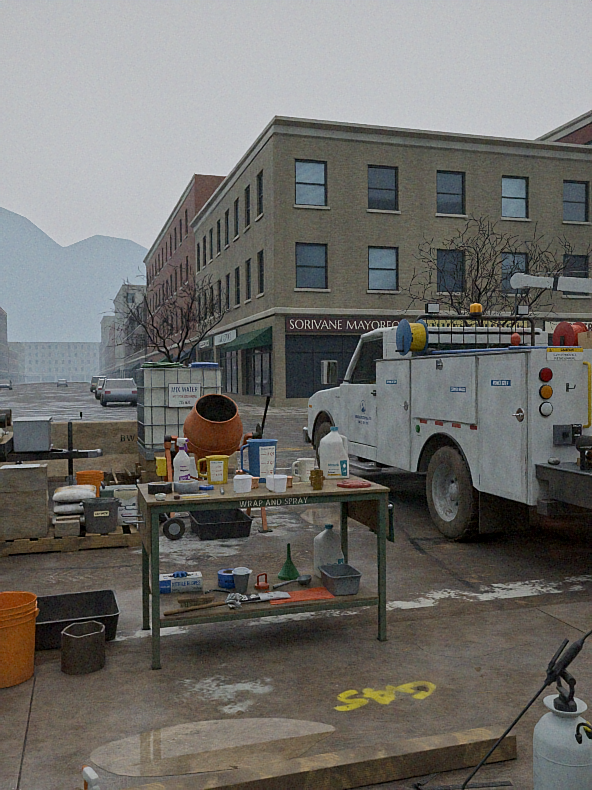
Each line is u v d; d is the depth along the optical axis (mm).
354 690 3274
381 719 3000
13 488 5869
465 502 5955
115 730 2932
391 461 7271
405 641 3873
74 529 5995
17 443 8252
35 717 3055
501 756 2668
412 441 6853
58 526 5962
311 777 2458
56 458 8522
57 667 3576
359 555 5733
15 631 3360
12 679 3363
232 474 10602
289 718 3015
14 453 9042
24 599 3594
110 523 6112
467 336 8051
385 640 3878
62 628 3822
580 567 5338
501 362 5346
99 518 6059
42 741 2854
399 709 3089
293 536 6436
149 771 2624
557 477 4827
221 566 5438
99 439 10374
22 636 3388
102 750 2775
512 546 6000
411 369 6850
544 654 3685
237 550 5935
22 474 5889
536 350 5040
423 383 6563
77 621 3841
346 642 3864
